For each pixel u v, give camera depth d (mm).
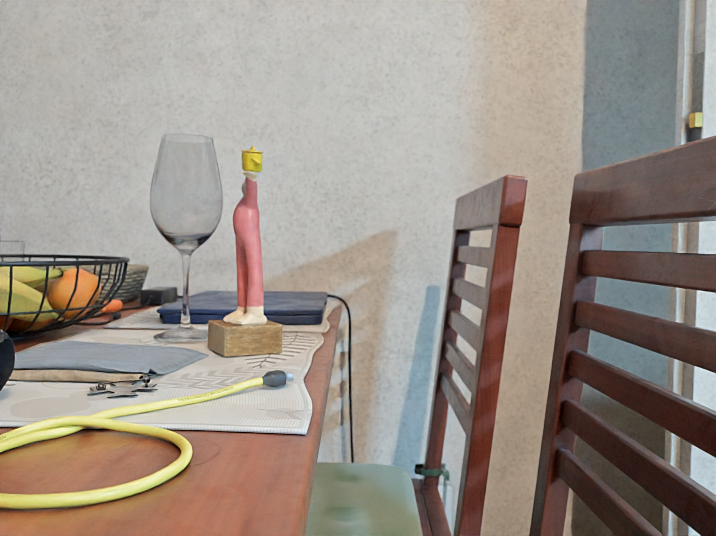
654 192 538
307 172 1336
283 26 1324
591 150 1338
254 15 1323
